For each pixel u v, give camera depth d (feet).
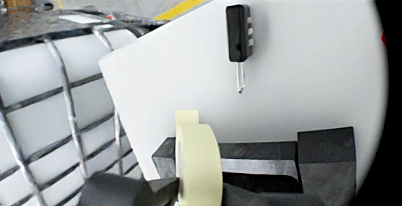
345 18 0.321
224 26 0.470
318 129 0.411
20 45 1.910
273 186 0.448
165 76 0.638
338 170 0.309
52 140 2.192
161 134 0.746
